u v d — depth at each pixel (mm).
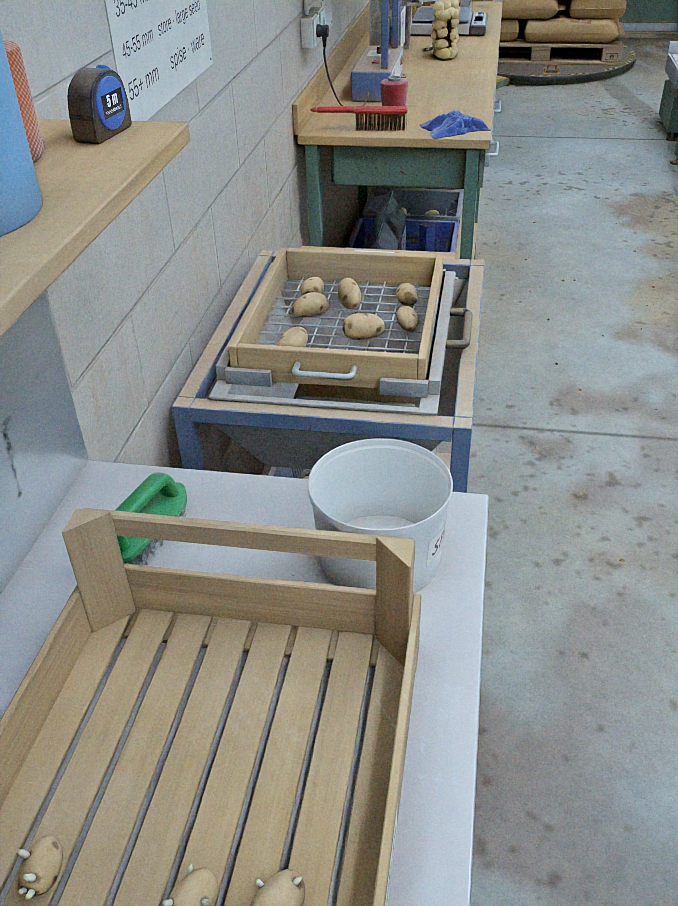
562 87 6278
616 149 5141
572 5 6302
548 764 1879
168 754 888
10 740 852
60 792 857
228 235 2034
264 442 1749
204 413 1614
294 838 813
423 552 1039
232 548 1157
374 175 2703
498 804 1807
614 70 6370
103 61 1317
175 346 1734
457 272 2090
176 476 1285
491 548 2427
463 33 3632
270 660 983
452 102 2846
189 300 1796
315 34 2604
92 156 877
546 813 1788
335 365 1613
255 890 774
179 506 1175
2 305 619
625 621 2198
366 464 1146
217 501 1236
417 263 1937
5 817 837
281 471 2143
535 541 2444
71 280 1271
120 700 944
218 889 776
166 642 1025
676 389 3048
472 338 1790
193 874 744
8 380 1076
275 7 2291
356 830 817
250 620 1030
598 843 1734
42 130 955
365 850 801
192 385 1674
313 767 872
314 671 968
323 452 1752
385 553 900
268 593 995
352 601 979
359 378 1621
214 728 912
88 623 1013
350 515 1183
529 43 6486
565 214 4360
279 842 809
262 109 2243
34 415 1147
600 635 2164
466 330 1751
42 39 1137
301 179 2778
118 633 1021
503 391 3070
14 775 866
